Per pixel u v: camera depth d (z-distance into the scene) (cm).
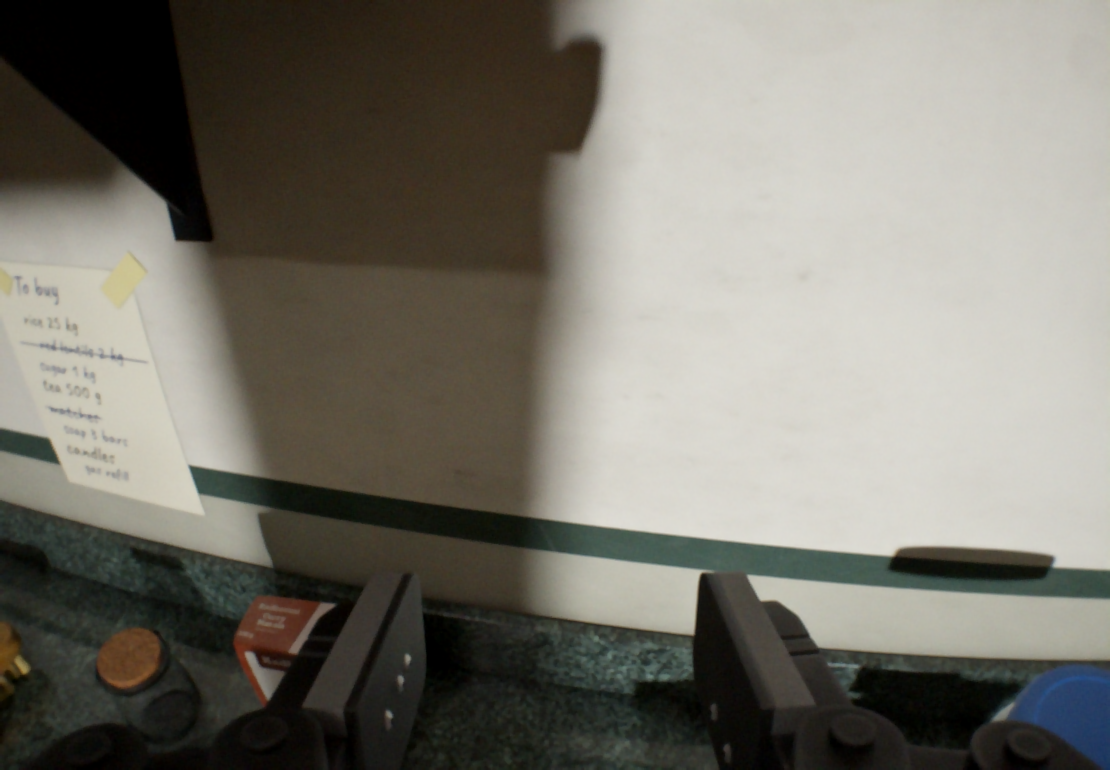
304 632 38.1
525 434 39.8
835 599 43.0
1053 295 29.6
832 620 44.1
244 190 34.2
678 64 27.6
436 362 38.1
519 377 37.7
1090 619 40.6
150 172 31.6
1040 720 27.5
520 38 28.1
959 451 35.3
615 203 31.5
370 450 42.7
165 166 32.6
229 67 30.6
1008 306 30.4
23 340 43.5
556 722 48.3
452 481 42.9
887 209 29.2
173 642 52.5
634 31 27.2
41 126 33.9
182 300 38.9
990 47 24.5
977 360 32.3
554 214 32.3
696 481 39.5
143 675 41.0
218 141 32.9
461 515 44.4
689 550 42.6
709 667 9.9
